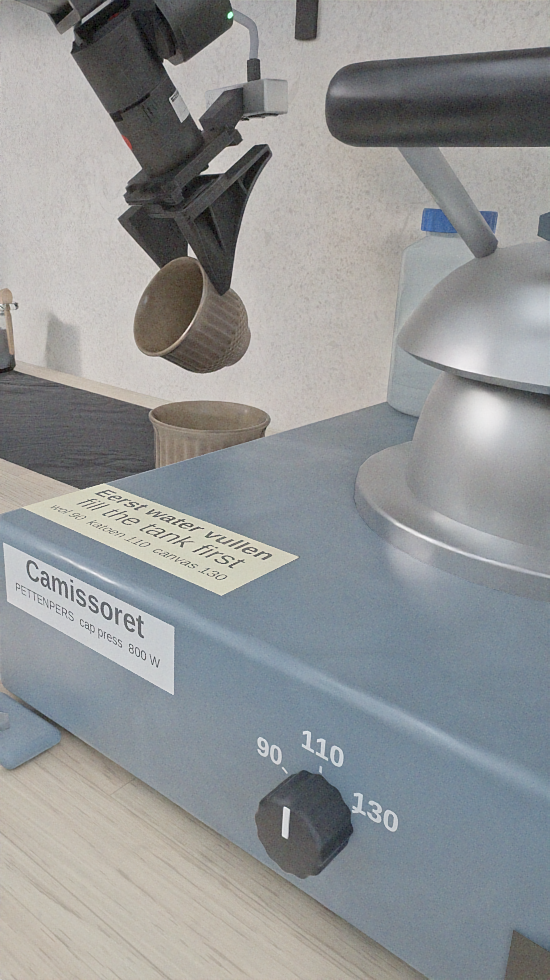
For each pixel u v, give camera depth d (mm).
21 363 1176
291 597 310
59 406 953
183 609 298
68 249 1084
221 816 308
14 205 1134
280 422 921
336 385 859
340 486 435
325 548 356
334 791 264
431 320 356
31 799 341
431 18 704
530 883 225
